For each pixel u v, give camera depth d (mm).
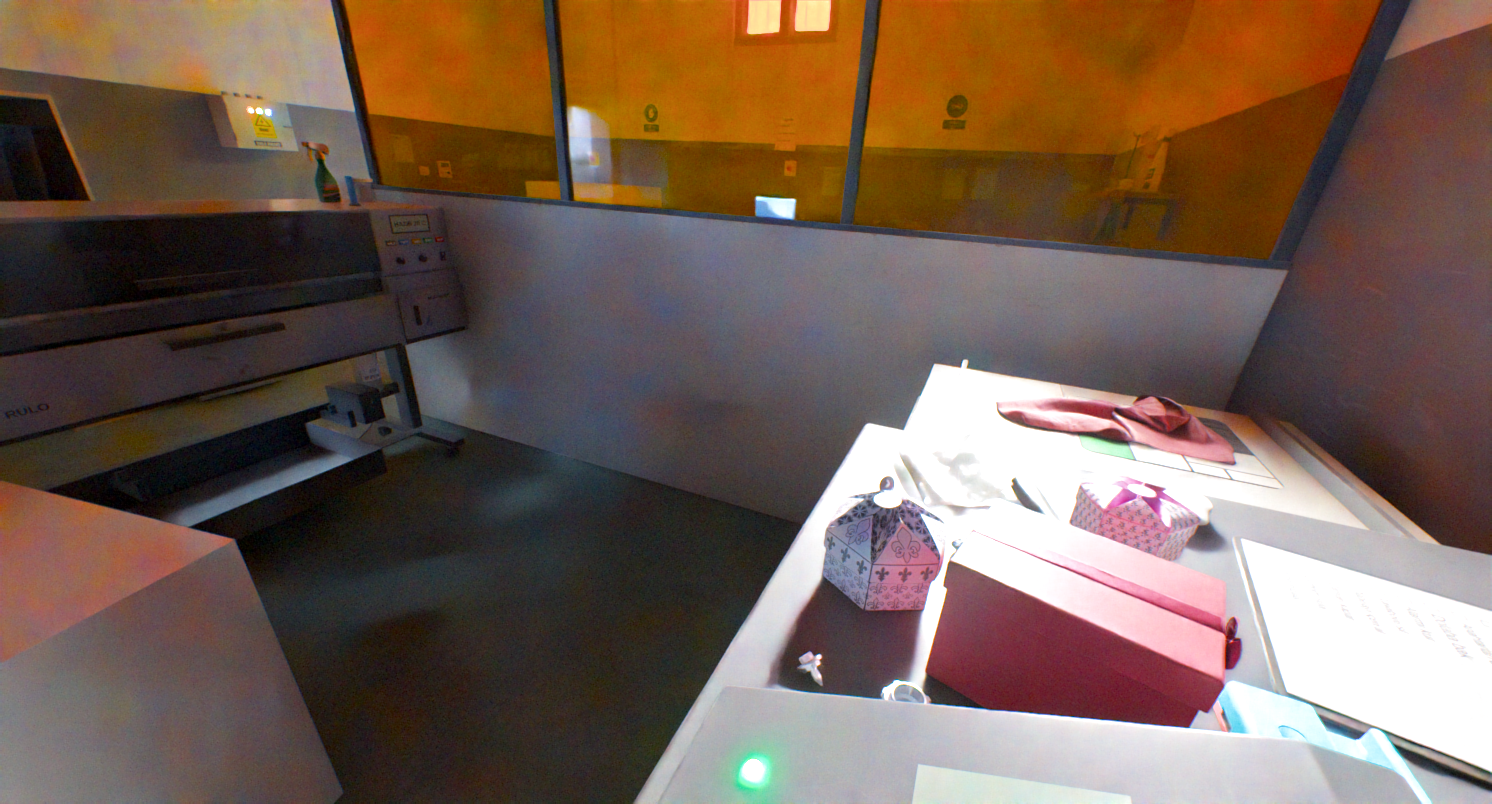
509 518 2249
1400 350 973
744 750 265
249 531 1883
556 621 1753
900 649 376
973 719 243
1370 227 1127
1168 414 963
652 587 1920
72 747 780
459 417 2993
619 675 1578
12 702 715
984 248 1656
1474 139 920
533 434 2799
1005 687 322
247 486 2149
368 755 1329
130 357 1542
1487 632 416
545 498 2399
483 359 2742
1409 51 1134
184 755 920
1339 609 431
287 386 3390
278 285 1906
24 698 725
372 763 1312
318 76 4019
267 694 1042
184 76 3386
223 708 969
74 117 3029
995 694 328
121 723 830
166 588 860
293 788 1125
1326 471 781
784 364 2073
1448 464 828
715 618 1801
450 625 1714
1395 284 1021
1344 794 177
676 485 2529
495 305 2570
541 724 1426
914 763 231
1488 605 453
